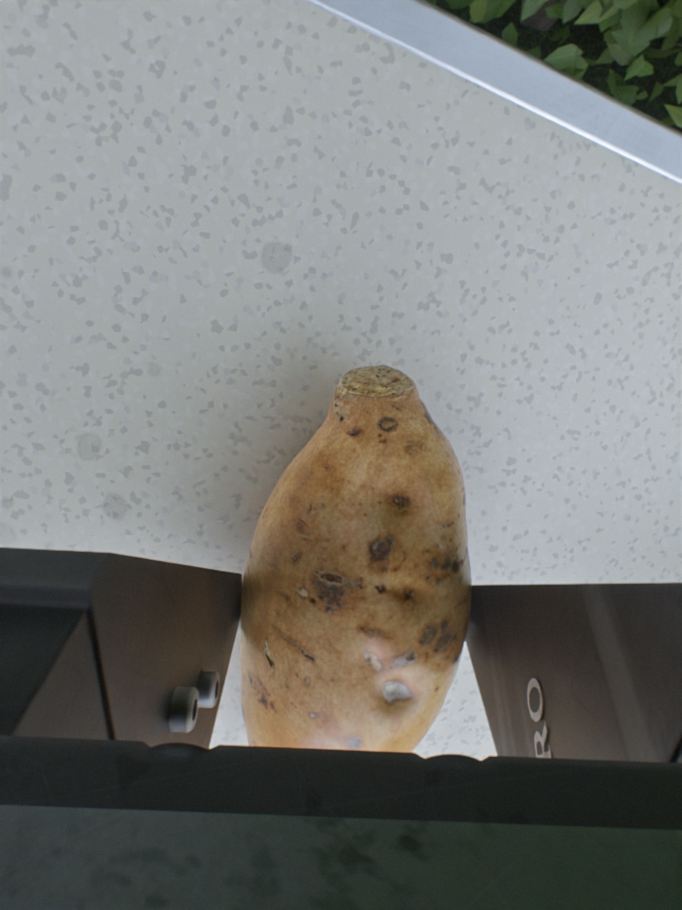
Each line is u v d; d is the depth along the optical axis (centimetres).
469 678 18.1
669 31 63.3
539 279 14.7
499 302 14.7
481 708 18.6
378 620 11.2
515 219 14.1
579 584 7.9
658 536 17.8
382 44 12.5
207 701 9.3
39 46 11.4
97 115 11.9
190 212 12.8
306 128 12.7
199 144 12.4
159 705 7.1
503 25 75.7
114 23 11.5
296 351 14.1
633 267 15.0
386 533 11.1
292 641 11.6
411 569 11.2
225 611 11.7
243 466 14.7
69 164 12.1
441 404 15.2
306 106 12.6
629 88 68.6
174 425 14.1
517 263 14.5
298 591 11.4
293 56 12.3
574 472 16.6
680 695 5.6
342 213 13.4
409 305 14.3
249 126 12.5
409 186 13.5
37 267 12.6
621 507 17.2
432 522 11.4
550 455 16.3
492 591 11.8
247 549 15.4
